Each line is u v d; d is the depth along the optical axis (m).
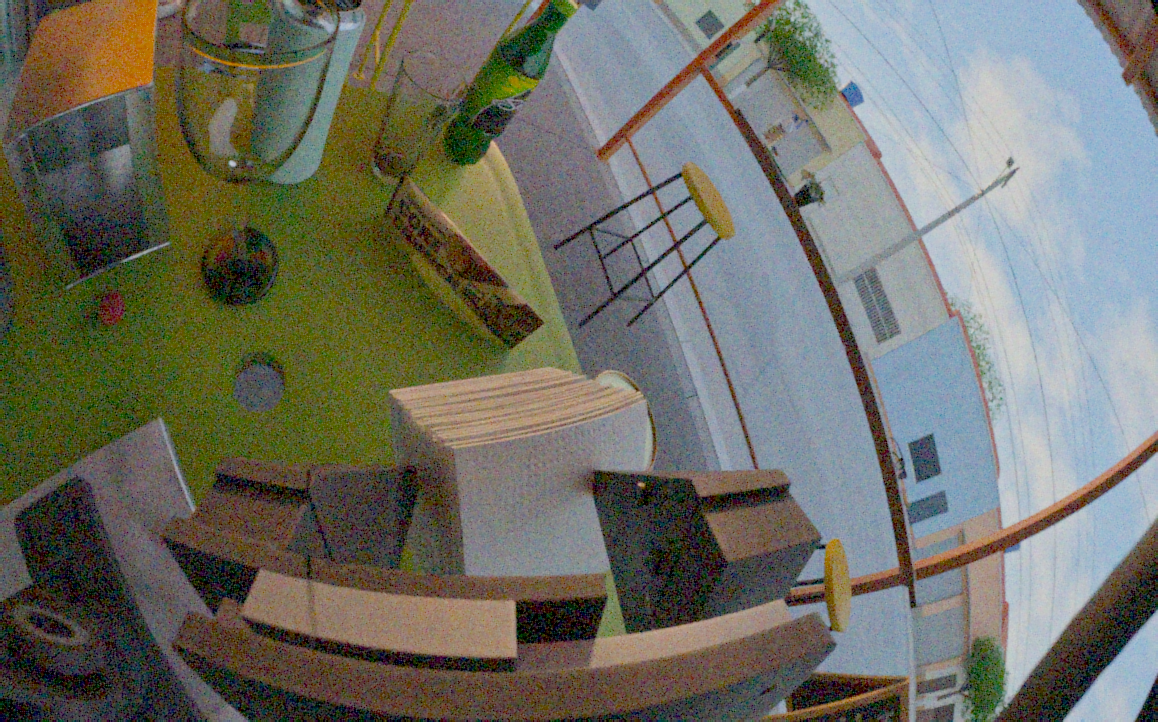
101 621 0.069
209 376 0.202
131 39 0.091
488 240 0.440
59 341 0.115
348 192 0.334
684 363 2.144
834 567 0.940
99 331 0.144
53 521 0.075
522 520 0.139
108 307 0.140
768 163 1.386
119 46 0.085
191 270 0.210
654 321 2.084
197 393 0.192
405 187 0.320
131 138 0.113
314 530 0.061
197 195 0.224
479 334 0.382
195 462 0.178
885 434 1.090
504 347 0.397
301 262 0.280
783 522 0.065
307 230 0.292
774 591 0.066
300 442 0.236
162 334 0.183
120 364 0.153
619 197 2.406
